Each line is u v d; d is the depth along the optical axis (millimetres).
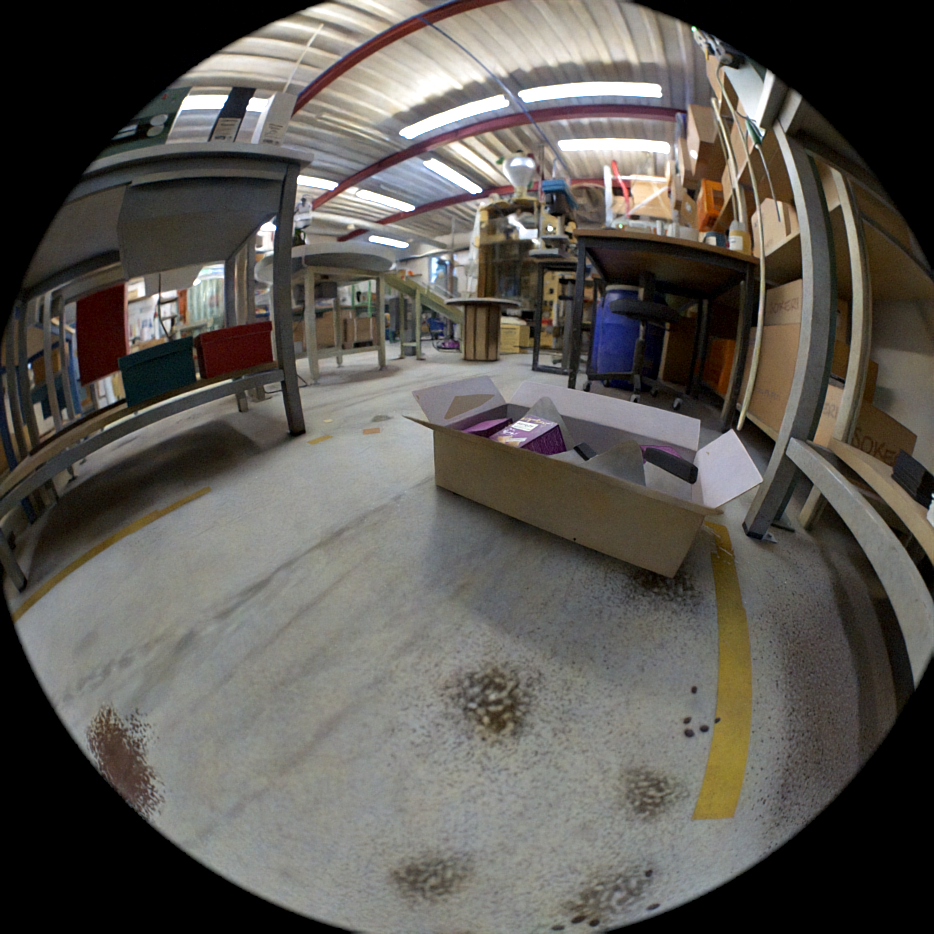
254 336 577
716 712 144
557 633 262
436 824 91
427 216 5887
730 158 481
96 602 133
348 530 399
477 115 1930
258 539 356
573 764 137
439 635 259
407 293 2212
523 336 3169
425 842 74
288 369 655
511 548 382
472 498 483
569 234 1604
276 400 1152
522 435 439
